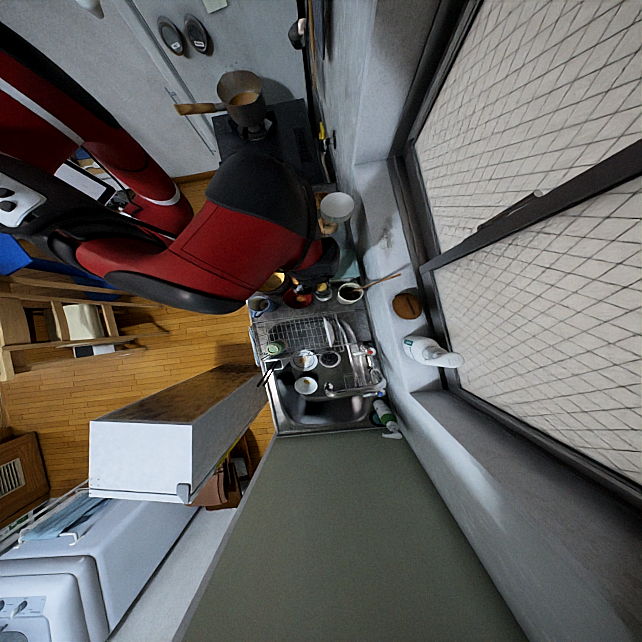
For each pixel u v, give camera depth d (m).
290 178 0.120
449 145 0.281
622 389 0.147
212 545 1.039
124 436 0.668
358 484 0.423
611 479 0.159
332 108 0.497
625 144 0.133
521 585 0.197
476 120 0.233
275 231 0.133
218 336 1.535
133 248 0.140
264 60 0.627
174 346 1.558
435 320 0.380
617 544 0.133
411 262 0.408
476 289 0.266
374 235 0.414
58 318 0.953
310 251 0.192
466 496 0.269
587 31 0.138
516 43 0.179
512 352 0.233
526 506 0.164
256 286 0.164
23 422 1.642
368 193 0.415
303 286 0.351
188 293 0.128
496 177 0.225
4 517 1.391
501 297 0.231
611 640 0.122
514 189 0.209
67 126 0.203
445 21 0.220
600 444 0.169
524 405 0.234
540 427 0.220
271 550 0.321
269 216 0.122
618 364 0.146
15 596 0.651
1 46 0.155
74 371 1.613
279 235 0.137
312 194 0.139
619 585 0.115
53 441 1.624
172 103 1.023
